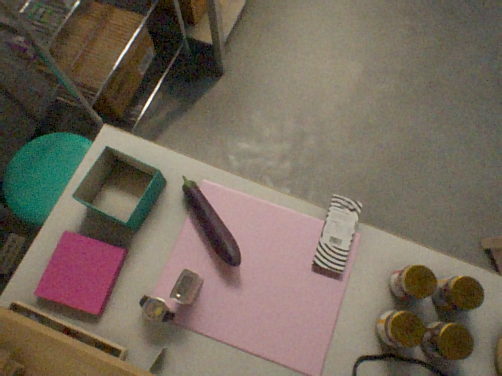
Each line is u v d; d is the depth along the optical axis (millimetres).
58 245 791
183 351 753
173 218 837
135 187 855
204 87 1976
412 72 2023
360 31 2101
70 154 1181
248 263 808
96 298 759
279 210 845
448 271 810
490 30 2116
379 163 1858
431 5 2165
